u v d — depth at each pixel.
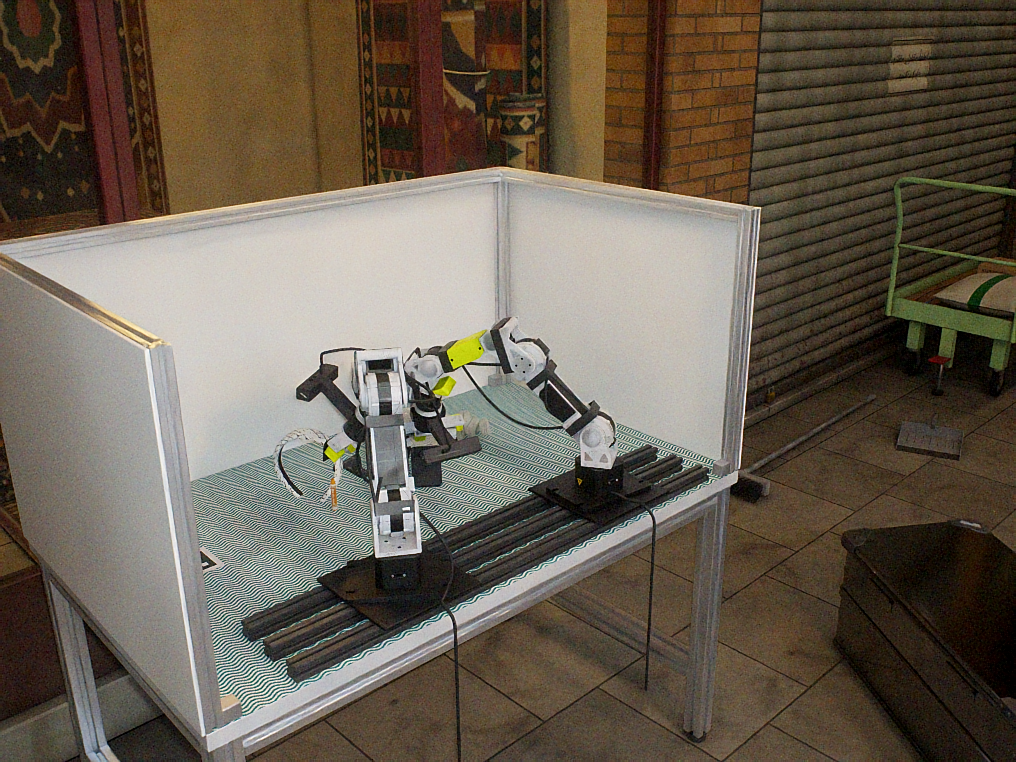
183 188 4.538
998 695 2.053
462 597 1.711
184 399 2.105
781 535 3.388
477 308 2.606
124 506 1.404
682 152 3.459
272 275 2.171
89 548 1.599
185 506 1.289
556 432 2.398
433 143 2.742
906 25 4.466
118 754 2.410
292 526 1.974
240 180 4.727
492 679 2.677
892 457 3.960
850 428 4.236
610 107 3.549
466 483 2.146
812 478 3.793
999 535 3.366
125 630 1.558
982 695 2.096
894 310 4.674
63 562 1.752
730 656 2.759
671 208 2.122
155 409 1.224
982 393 4.599
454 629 1.611
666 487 2.052
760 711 2.541
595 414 1.945
